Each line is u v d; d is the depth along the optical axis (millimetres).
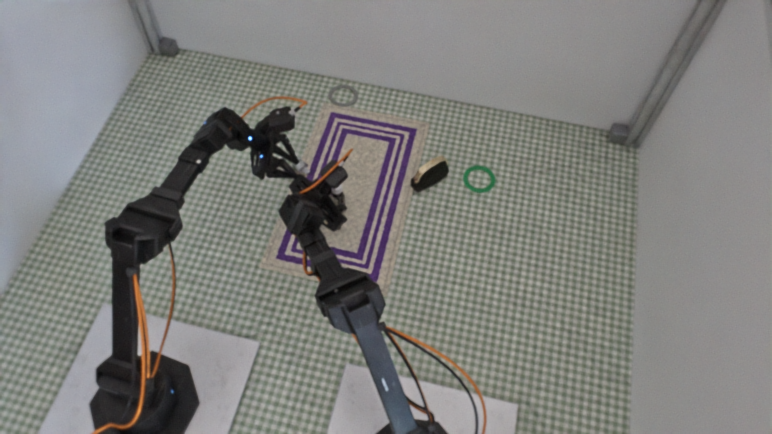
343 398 1280
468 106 1702
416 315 1386
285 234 1482
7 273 1398
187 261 1445
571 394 1301
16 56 1284
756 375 836
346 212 1516
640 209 1514
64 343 1339
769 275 858
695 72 1330
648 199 1468
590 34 1426
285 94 1713
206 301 1395
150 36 1725
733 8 1193
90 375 1294
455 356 1339
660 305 1245
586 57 1483
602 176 1590
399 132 1646
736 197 1011
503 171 1592
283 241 1472
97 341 1333
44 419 1256
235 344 1335
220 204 1527
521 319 1386
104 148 1608
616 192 1565
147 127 1646
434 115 1684
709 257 1065
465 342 1356
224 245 1469
